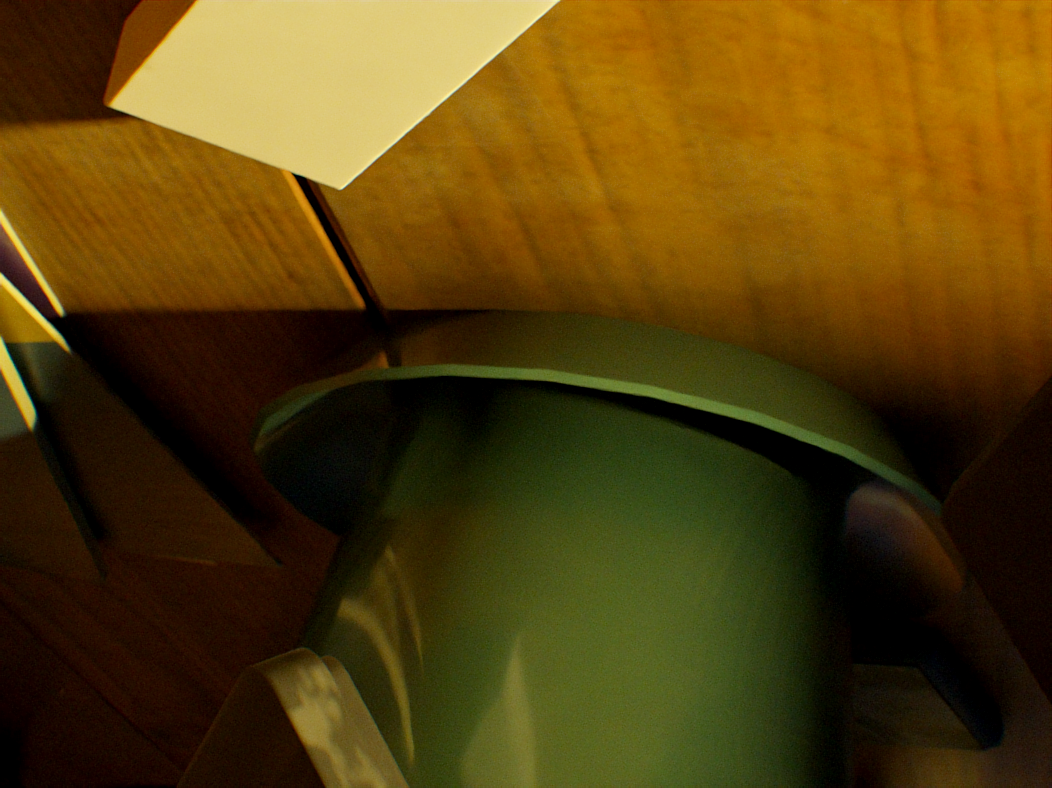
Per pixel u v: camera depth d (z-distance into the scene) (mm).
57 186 505
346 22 394
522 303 515
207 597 737
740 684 500
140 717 880
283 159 440
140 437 605
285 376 573
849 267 474
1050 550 282
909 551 569
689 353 507
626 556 504
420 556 514
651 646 496
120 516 658
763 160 443
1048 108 410
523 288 508
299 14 394
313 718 227
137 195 502
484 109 445
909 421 532
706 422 521
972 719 679
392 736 492
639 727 488
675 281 493
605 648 494
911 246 462
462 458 522
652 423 518
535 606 499
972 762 748
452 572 507
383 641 506
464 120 450
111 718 889
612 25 412
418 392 546
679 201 463
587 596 499
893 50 403
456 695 492
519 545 506
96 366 587
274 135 432
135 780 971
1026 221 445
